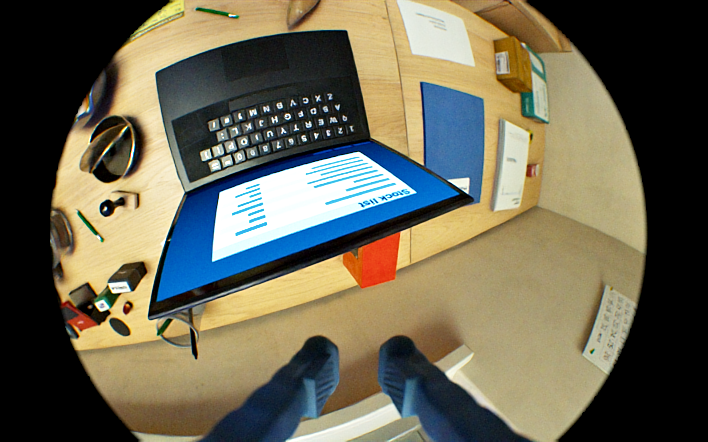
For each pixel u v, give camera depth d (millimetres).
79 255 189
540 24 231
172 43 155
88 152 117
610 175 375
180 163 240
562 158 586
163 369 270
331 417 202
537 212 729
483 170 510
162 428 150
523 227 630
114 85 134
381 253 345
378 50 289
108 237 221
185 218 202
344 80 284
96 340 238
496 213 615
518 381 201
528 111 471
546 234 555
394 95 339
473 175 491
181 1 112
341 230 168
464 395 54
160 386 230
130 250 252
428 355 299
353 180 226
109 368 216
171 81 180
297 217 184
